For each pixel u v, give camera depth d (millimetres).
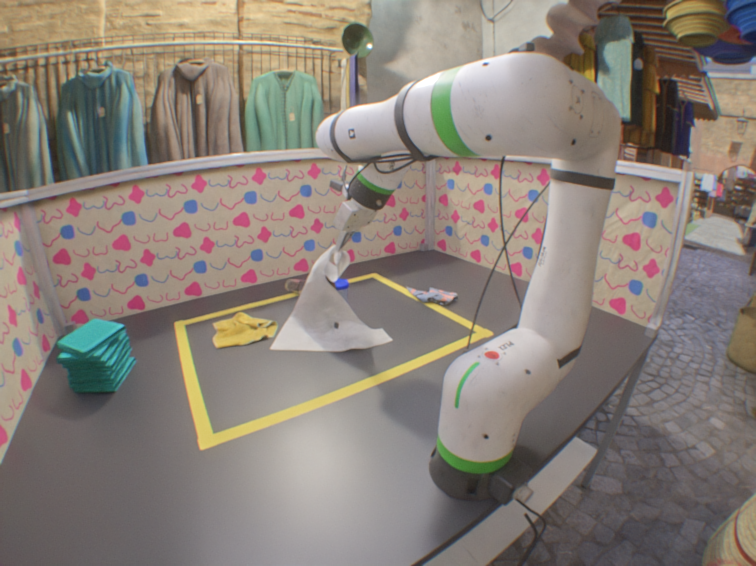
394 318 1169
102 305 1111
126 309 1176
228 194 1290
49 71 1249
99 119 1419
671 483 1235
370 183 762
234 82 1939
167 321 1143
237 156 1224
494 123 332
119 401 717
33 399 667
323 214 1564
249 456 608
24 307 764
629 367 838
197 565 385
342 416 728
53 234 925
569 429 652
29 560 310
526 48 297
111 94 1399
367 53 2317
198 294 1344
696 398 1768
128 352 856
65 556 337
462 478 514
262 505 506
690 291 3564
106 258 1076
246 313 1210
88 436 591
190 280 1307
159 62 1678
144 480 516
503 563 1054
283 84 2021
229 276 1402
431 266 1684
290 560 415
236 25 1854
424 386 825
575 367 863
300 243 1546
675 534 989
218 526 456
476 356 490
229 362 914
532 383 476
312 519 488
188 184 1184
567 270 496
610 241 1115
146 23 1526
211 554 407
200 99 1713
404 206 1810
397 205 1782
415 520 488
